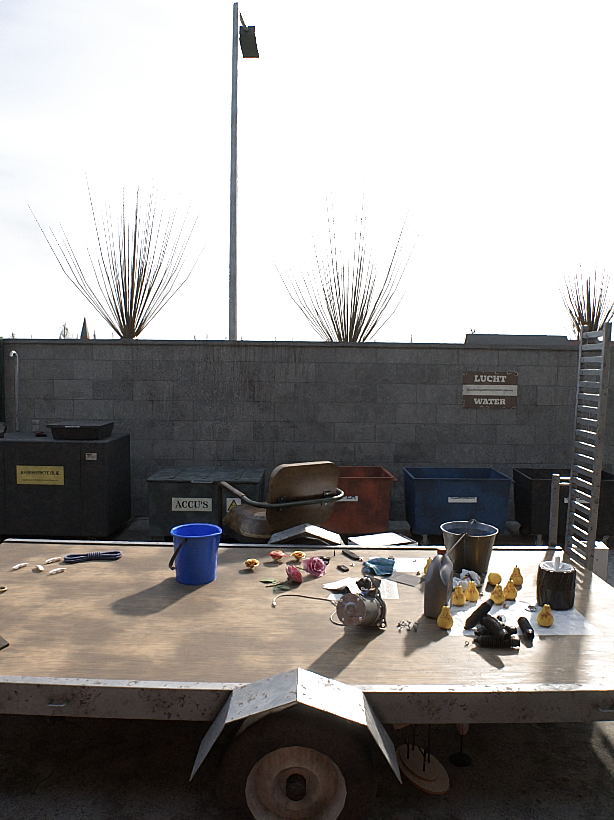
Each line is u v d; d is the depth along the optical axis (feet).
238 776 6.277
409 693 6.812
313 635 8.358
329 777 6.426
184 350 21.170
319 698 6.299
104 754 8.195
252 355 21.183
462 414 21.337
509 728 8.952
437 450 21.431
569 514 12.267
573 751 8.361
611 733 8.776
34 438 18.055
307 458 21.450
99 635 8.209
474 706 6.825
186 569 10.214
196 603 9.435
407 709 6.827
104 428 18.288
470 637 8.326
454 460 21.457
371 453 21.438
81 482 17.730
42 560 11.335
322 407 21.318
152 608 9.196
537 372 21.229
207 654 7.739
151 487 17.675
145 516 21.603
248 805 6.337
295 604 9.466
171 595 9.746
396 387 21.267
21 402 21.301
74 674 7.126
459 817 7.091
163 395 21.285
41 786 7.480
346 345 21.094
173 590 9.968
